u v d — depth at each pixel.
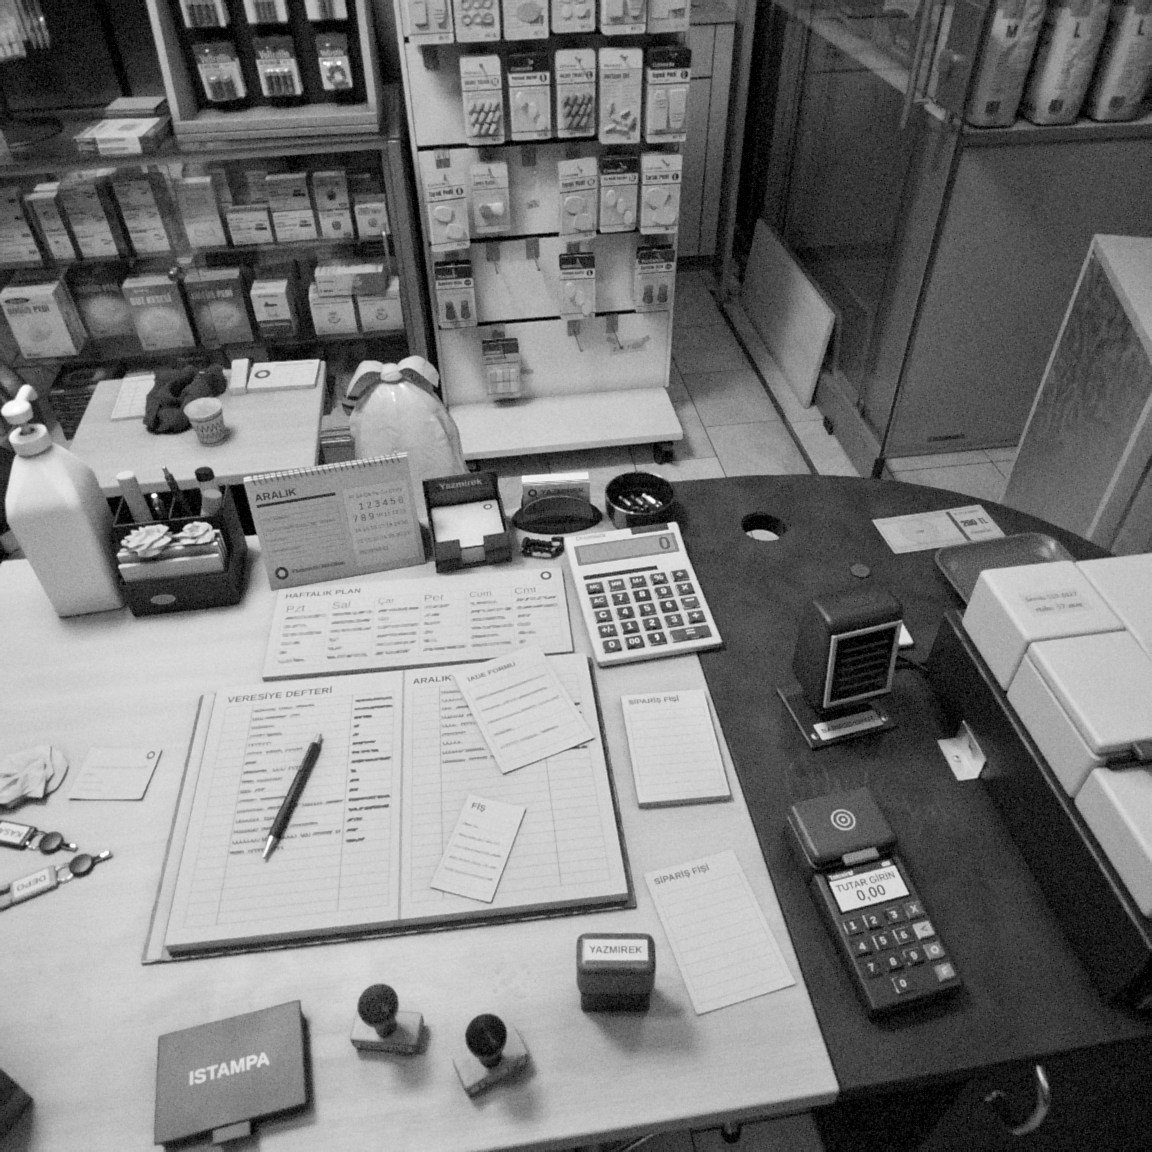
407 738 0.949
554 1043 0.744
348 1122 0.703
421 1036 0.743
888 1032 0.746
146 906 0.835
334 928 0.802
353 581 1.150
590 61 2.008
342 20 2.052
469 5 1.892
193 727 0.980
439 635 1.071
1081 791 0.772
